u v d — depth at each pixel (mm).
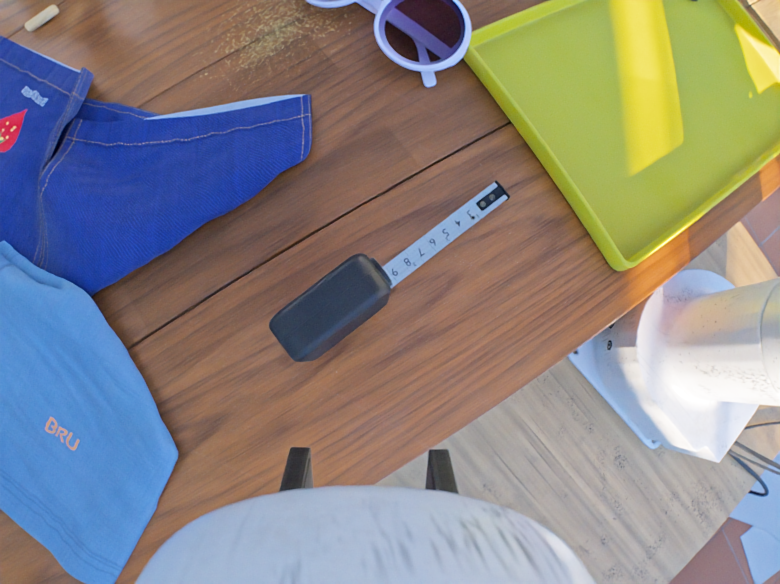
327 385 263
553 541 59
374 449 259
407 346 268
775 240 1161
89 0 293
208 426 256
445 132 288
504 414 371
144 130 273
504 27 292
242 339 264
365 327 268
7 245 255
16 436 242
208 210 257
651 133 294
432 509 57
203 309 265
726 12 317
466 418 264
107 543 234
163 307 264
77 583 235
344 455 257
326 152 282
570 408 374
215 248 271
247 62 289
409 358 267
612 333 347
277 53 291
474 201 275
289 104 280
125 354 245
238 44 291
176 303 265
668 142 294
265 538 50
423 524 53
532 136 276
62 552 230
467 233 279
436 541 50
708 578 1012
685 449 336
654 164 290
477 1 306
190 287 266
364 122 287
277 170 267
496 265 277
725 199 294
